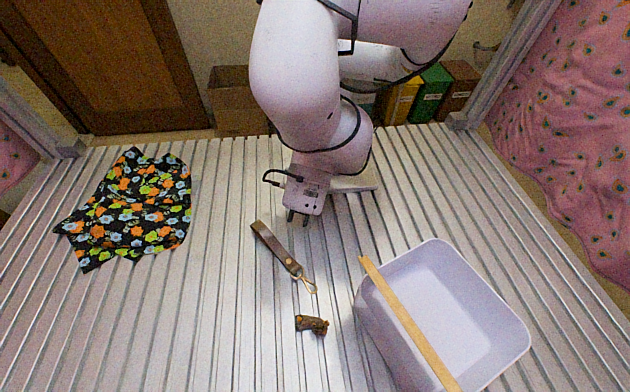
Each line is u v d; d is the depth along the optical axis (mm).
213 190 569
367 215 530
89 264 459
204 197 554
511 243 494
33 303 419
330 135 299
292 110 206
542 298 432
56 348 381
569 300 430
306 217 440
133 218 480
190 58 1741
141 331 396
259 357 386
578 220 493
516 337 340
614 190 432
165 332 395
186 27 1596
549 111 520
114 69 1577
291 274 444
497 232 513
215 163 616
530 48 572
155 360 373
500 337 367
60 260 464
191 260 466
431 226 521
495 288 450
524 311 419
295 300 437
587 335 398
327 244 489
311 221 519
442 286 440
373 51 374
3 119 523
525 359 378
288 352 381
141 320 405
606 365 376
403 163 623
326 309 418
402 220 523
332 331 398
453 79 1768
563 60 489
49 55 1468
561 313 418
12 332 400
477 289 379
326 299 427
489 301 367
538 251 484
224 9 1546
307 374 365
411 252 401
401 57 308
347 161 334
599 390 360
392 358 333
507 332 355
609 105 439
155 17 1386
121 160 579
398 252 480
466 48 1918
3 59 2497
